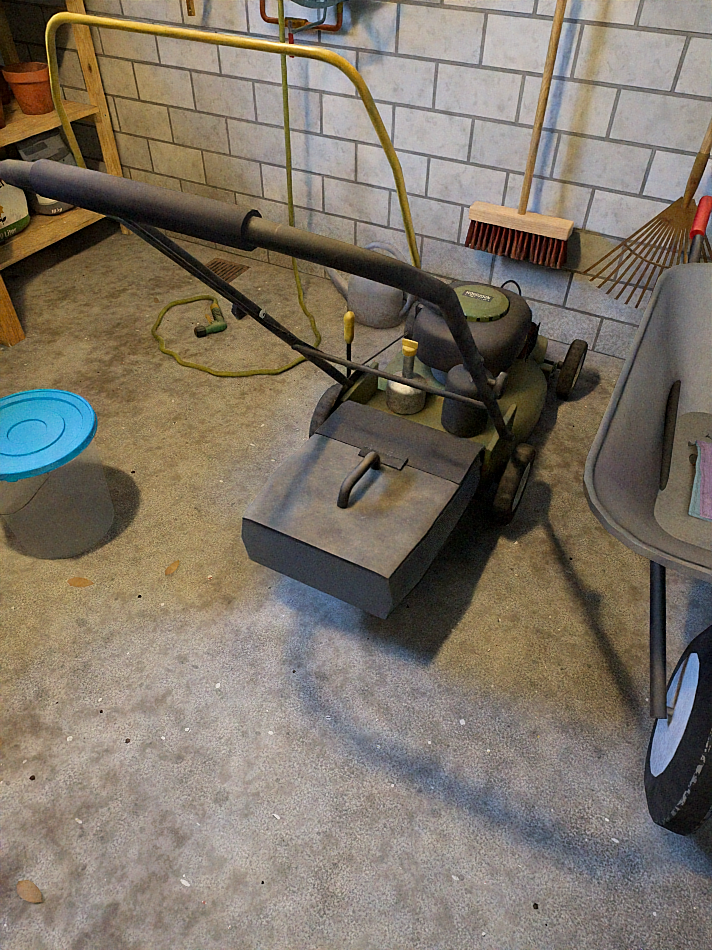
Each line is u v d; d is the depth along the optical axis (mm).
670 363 1357
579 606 1425
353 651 1336
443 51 1793
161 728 1214
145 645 1337
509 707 1256
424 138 1963
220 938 985
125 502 1621
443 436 1443
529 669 1314
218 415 1870
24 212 2367
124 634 1355
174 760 1173
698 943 991
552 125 1782
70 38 2317
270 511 1228
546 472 1725
